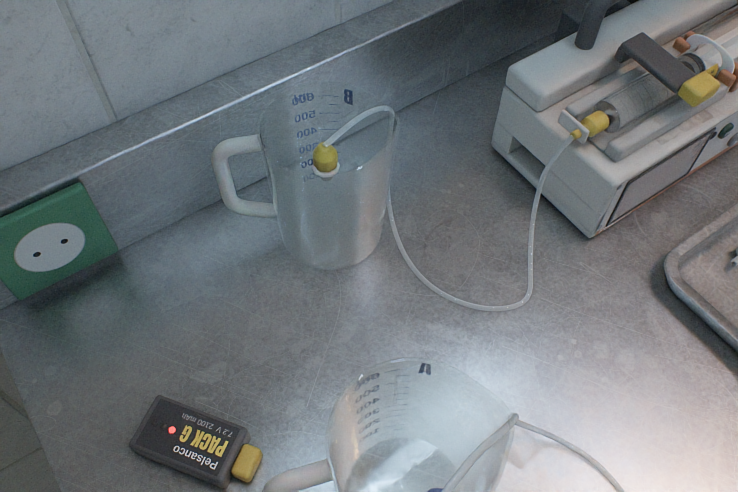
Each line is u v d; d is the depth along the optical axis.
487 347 0.517
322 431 0.480
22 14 0.414
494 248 0.567
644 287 0.547
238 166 0.576
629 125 0.536
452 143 0.632
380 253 0.564
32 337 0.520
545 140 0.550
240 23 0.514
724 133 0.561
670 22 0.576
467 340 0.520
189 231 0.575
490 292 0.543
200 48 0.509
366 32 0.567
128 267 0.555
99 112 0.497
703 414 0.488
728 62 0.541
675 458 0.470
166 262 0.558
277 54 0.551
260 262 0.558
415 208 0.590
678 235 0.575
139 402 0.491
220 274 0.552
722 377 0.504
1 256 0.482
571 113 0.531
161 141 0.505
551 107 0.550
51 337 0.520
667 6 0.587
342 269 0.555
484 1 0.612
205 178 0.562
